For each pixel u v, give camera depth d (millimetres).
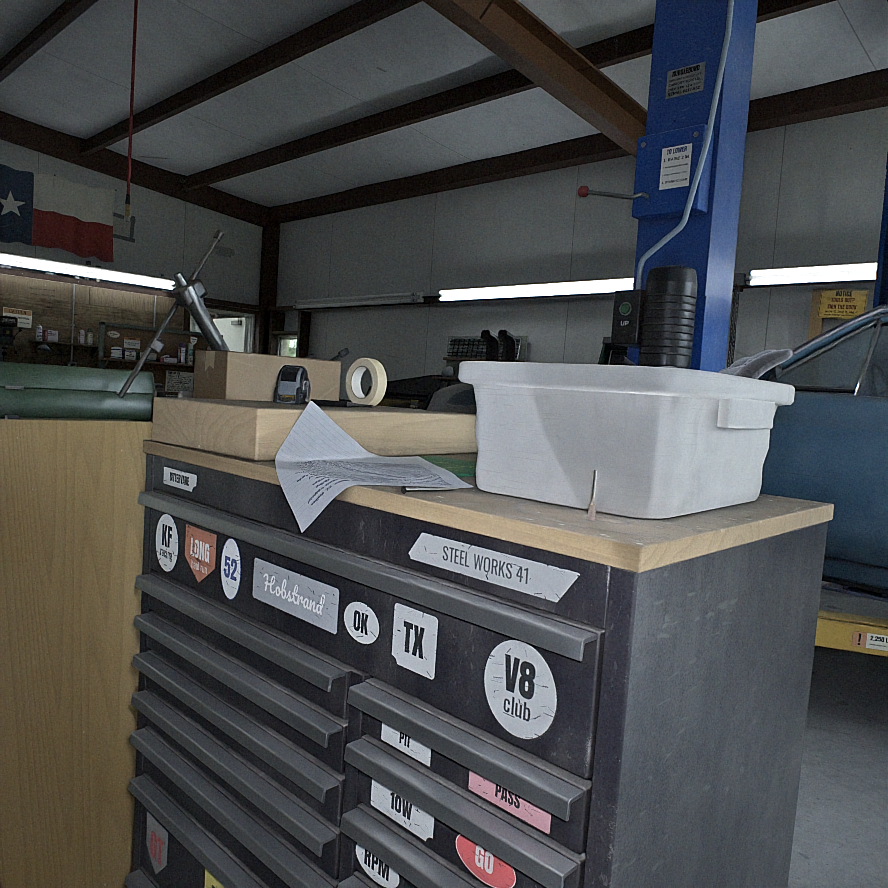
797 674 854
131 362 6672
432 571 695
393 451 1110
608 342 6764
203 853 961
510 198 7742
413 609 710
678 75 2360
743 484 802
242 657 929
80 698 1533
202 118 7548
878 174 5345
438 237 8488
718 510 757
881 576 2624
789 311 5802
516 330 7700
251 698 873
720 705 689
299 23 5518
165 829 1084
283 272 10676
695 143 2245
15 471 1523
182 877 1048
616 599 555
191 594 1023
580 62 5213
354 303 9035
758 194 5956
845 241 5509
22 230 8283
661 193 2325
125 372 1972
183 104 6822
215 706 952
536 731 608
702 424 691
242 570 928
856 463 2627
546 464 720
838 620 2426
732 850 754
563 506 713
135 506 1691
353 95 6582
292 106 6957
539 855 588
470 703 659
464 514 658
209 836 993
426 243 8623
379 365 1245
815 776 2305
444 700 682
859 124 5434
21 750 1439
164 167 9312
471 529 652
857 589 4795
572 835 584
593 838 570
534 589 611
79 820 1489
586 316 7112
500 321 7856
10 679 1448
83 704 1535
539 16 5006
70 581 1561
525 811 616
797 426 2762
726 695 698
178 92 7036
